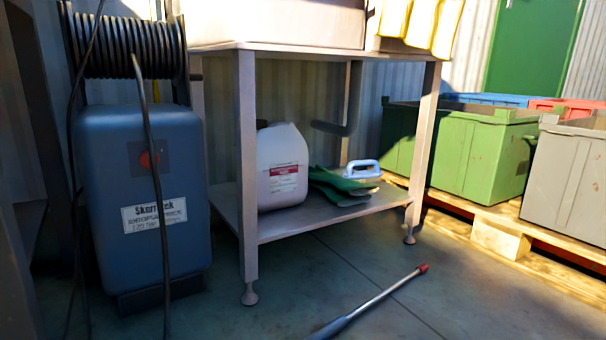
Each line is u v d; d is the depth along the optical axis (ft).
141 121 2.122
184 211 2.425
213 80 3.446
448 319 2.524
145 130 2.062
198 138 2.345
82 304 2.569
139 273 2.371
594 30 8.093
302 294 2.757
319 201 3.261
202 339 2.273
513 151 3.378
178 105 2.711
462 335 2.373
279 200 2.932
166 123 2.201
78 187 3.067
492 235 3.359
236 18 1.922
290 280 2.935
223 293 2.741
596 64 8.726
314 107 4.228
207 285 2.835
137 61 2.141
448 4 2.498
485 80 6.067
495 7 5.739
